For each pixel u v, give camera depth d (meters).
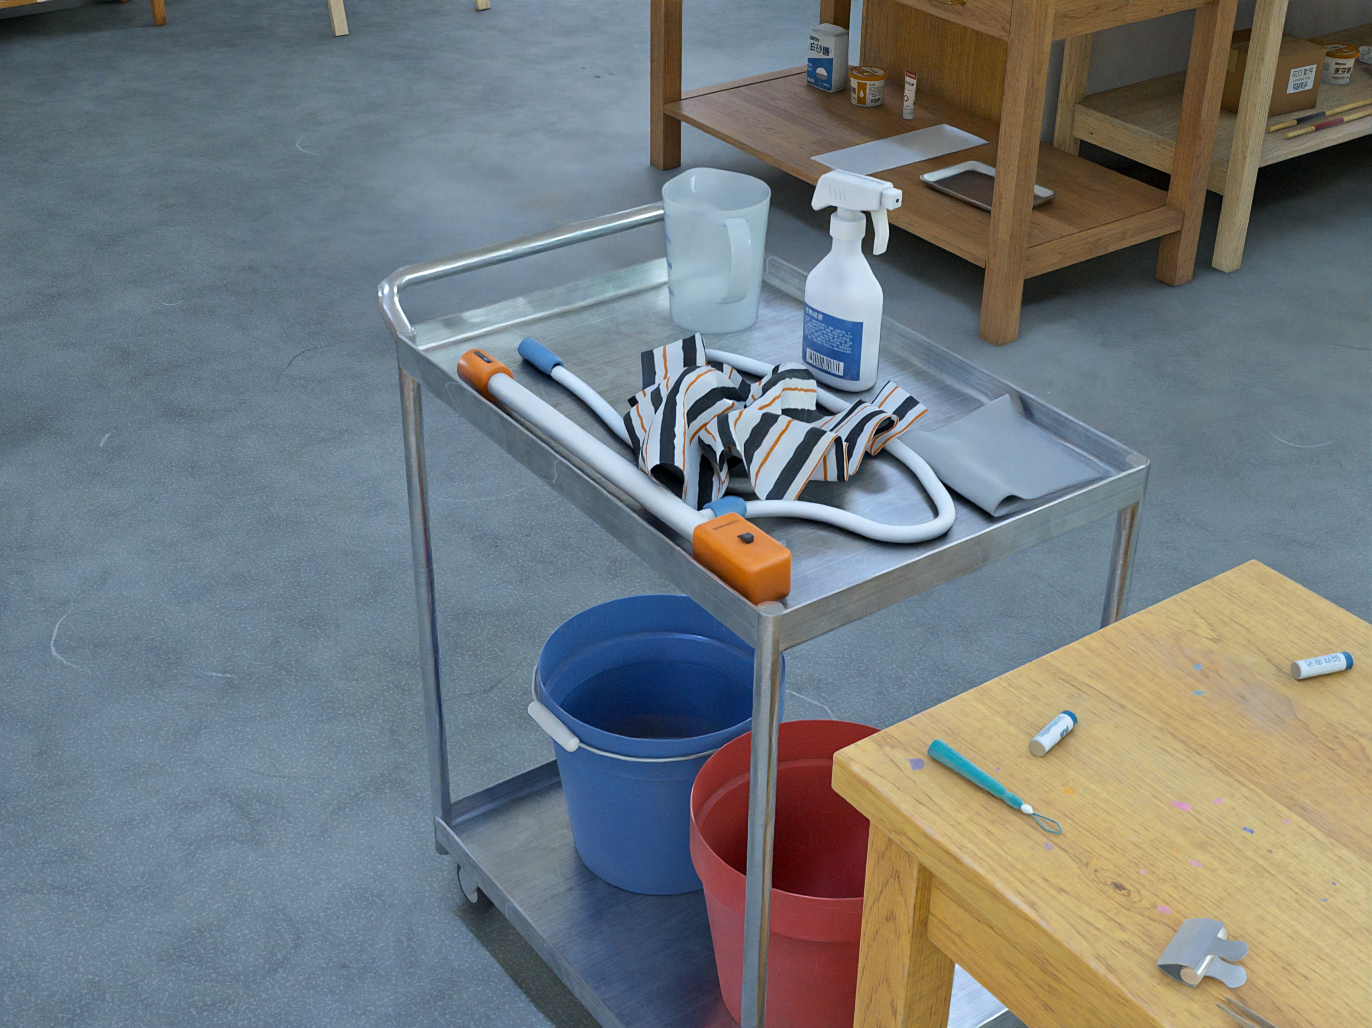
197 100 4.933
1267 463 3.314
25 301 3.845
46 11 5.611
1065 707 1.441
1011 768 1.377
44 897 2.334
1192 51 3.737
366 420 3.418
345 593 2.928
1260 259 4.096
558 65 5.218
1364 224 4.275
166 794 2.507
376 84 5.060
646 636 2.264
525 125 4.791
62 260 4.026
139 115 4.827
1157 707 1.443
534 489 3.210
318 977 2.222
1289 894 1.264
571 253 4.086
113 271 3.979
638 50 5.343
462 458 3.301
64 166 4.508
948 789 1.355
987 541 1.597
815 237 4.177
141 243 4.110
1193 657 1.500
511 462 3.290
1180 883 1.272
